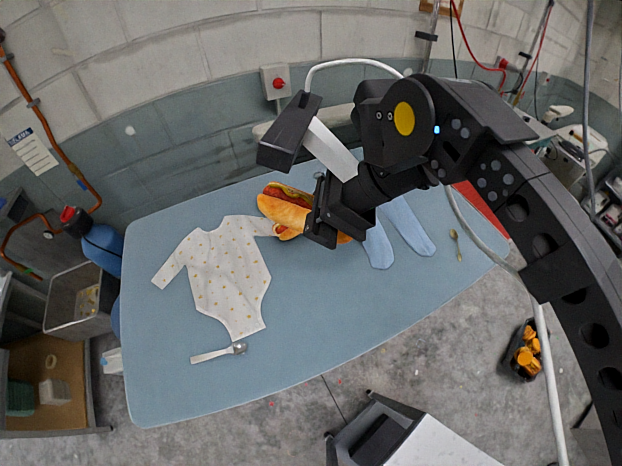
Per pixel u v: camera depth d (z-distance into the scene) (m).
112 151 0.611
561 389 0.828
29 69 0.286
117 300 0.756
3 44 0.192
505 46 0.954
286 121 0.191
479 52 0.937
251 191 0.740
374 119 0.172
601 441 0.429
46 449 0.493
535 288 0.090
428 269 0.551
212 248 0.596
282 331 0.462
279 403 0.978
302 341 0.448
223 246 0.601
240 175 0.971
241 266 0.562
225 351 0.418
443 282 0.526
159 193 0.833
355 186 0.241
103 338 1.102
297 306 0.499
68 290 0.833
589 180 0.426
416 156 0.140
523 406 0.829
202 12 0.454
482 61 0.996
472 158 0.117
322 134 0.215
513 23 0.829
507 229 0.110
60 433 0.440
